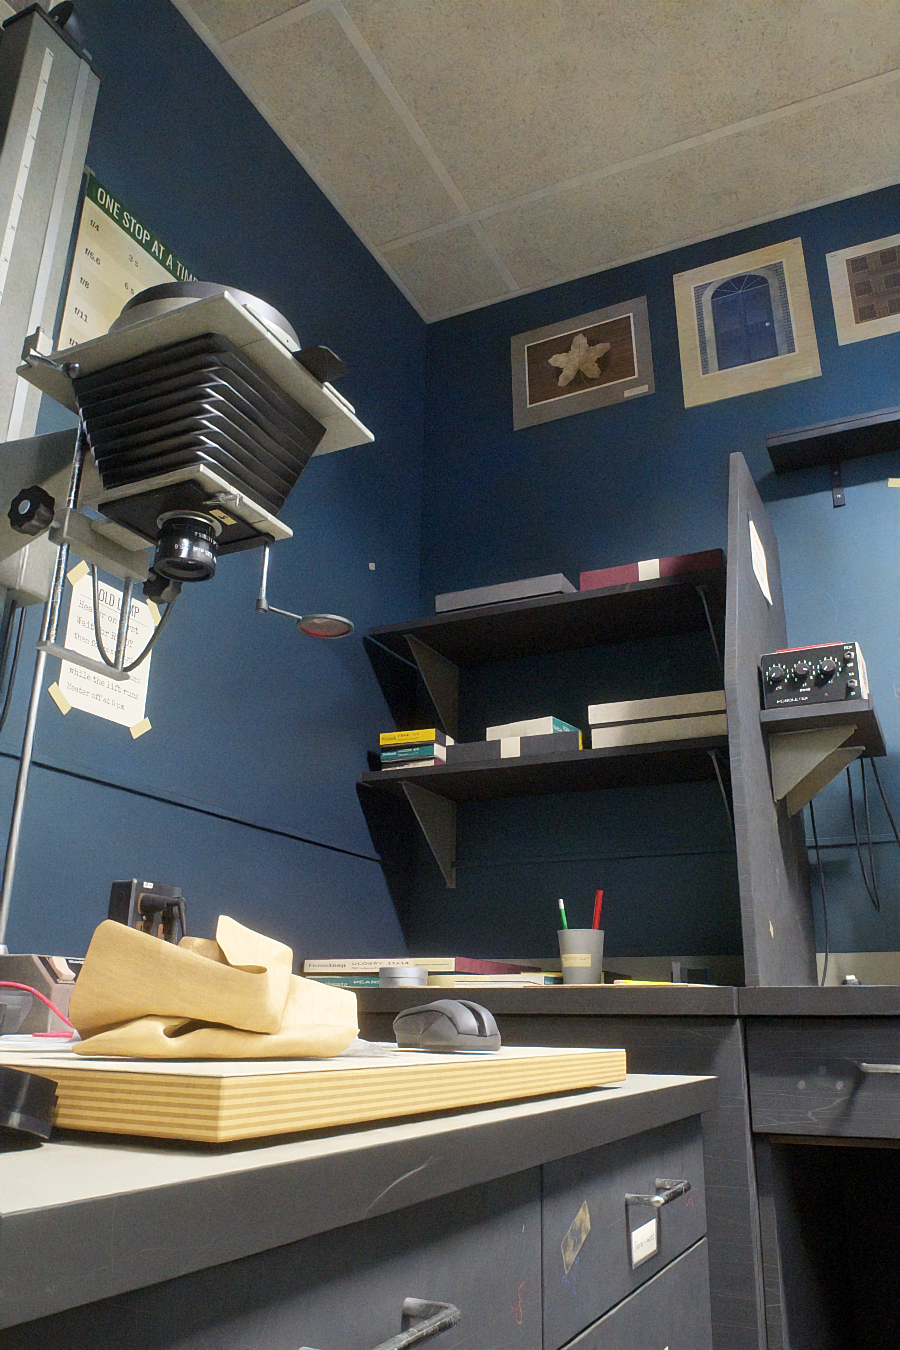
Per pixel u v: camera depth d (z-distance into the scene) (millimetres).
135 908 1422
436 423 2610
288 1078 481
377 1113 548
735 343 2289
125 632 1046
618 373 2408
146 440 945
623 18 1879
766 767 1570
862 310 2180
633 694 2150
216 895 1650
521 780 2045
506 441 2495
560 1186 744
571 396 2448
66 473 1059
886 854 1839
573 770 1959
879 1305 1625
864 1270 1650
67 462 1054
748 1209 1131
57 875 1360
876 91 2016
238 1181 395
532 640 2192
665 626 2104
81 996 553
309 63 1980
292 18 1883
